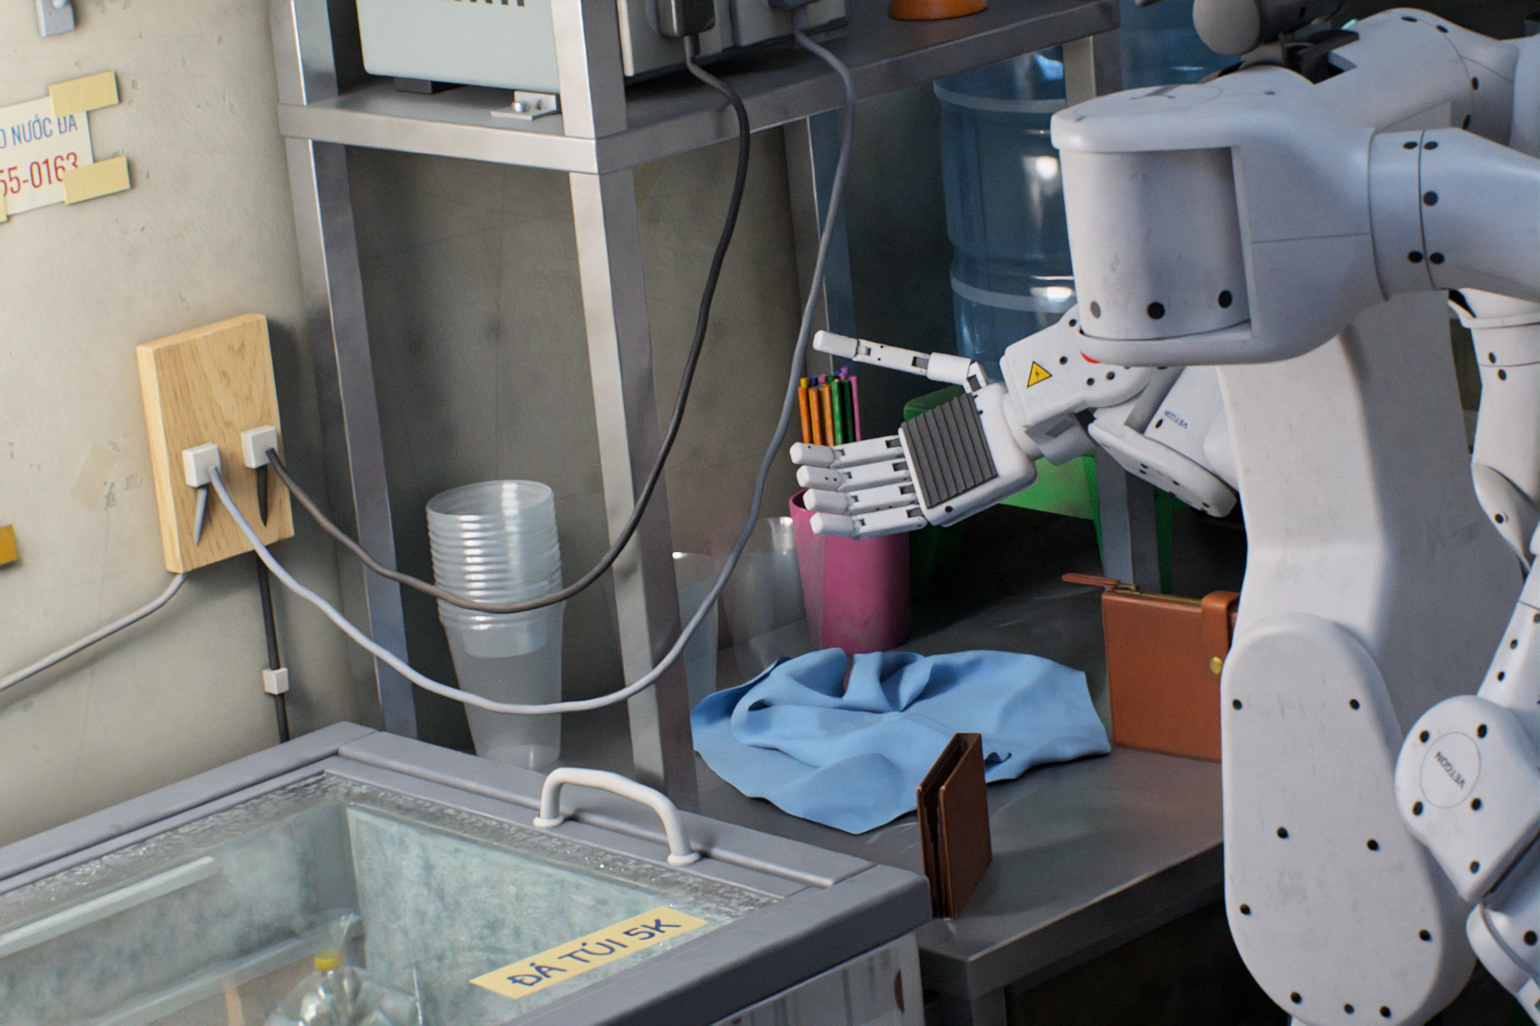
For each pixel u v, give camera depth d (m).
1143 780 3.124
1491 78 2.777
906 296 3.600
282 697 3.196
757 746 3.261
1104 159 2.448
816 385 3.435
